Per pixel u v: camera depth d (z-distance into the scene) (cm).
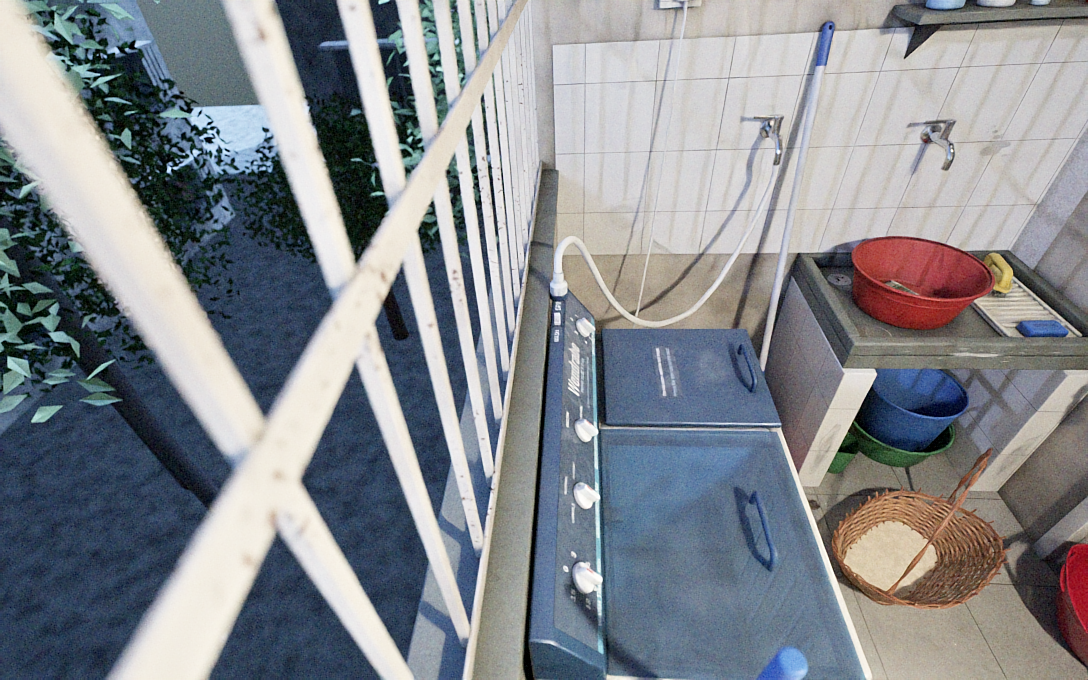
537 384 95.9
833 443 170.0
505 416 87.2
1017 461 169.3
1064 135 151.4
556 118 158.4
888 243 168.7
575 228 182.1
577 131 160.4
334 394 25.9
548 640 64.4
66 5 483.7
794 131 155.8
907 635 148.3
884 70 143.8
